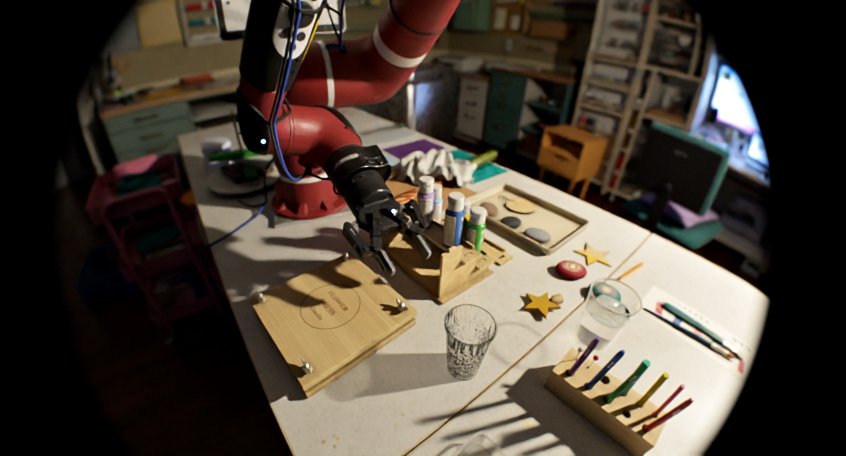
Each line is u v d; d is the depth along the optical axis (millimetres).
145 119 2036
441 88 2473
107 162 2381
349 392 428
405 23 469
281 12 346
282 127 476
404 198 828
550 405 411
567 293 587
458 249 529
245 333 504
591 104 2578
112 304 1628
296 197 772
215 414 1183
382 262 470
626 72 2281
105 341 1416
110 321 1526
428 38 499
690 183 1320
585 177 2476
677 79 2158
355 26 3284
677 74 1922
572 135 2381
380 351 483
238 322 523
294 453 359
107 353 1359
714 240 2214
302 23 360
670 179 1405
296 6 341
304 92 582
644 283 606
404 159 953
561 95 3143
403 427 390
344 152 519
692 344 480
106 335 1448
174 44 2396
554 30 2879
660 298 571
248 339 495
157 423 1121
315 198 780
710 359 452
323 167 545
